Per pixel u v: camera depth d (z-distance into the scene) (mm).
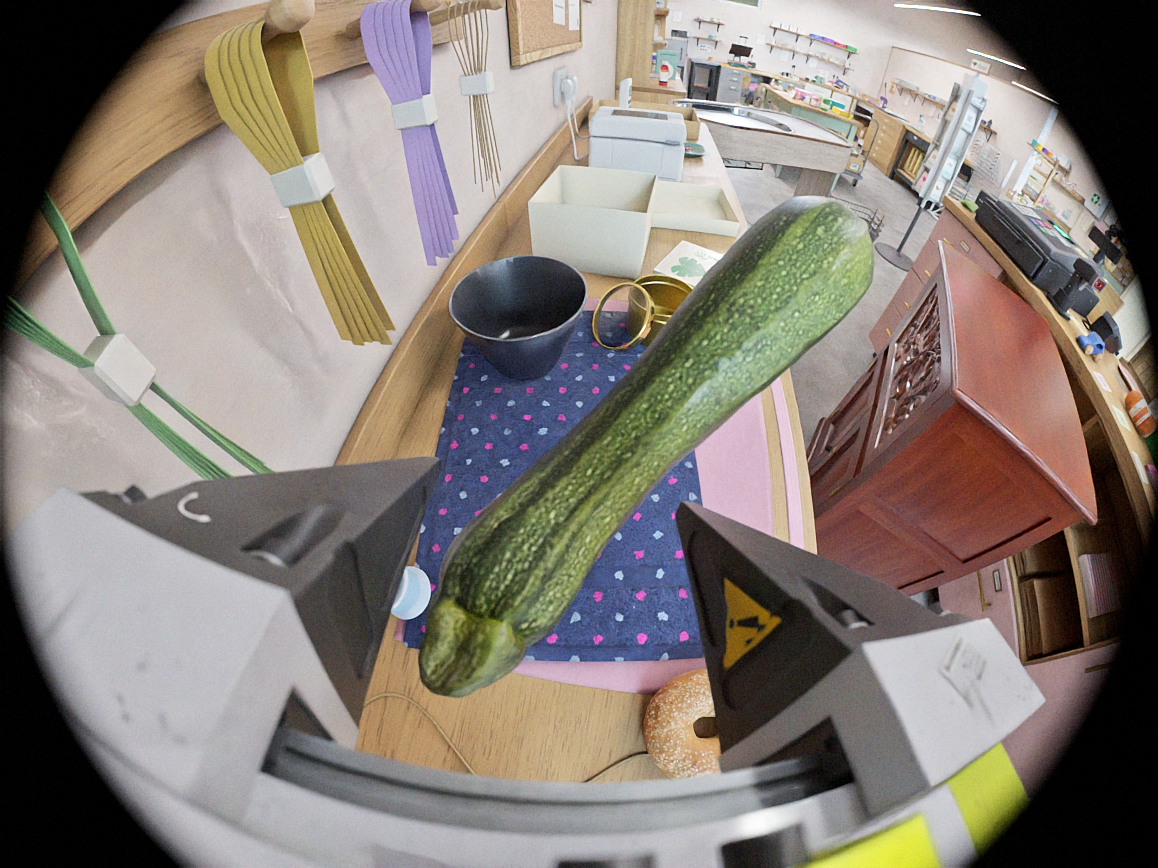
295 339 222
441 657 72
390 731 223
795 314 81
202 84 81
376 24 138
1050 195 2635
